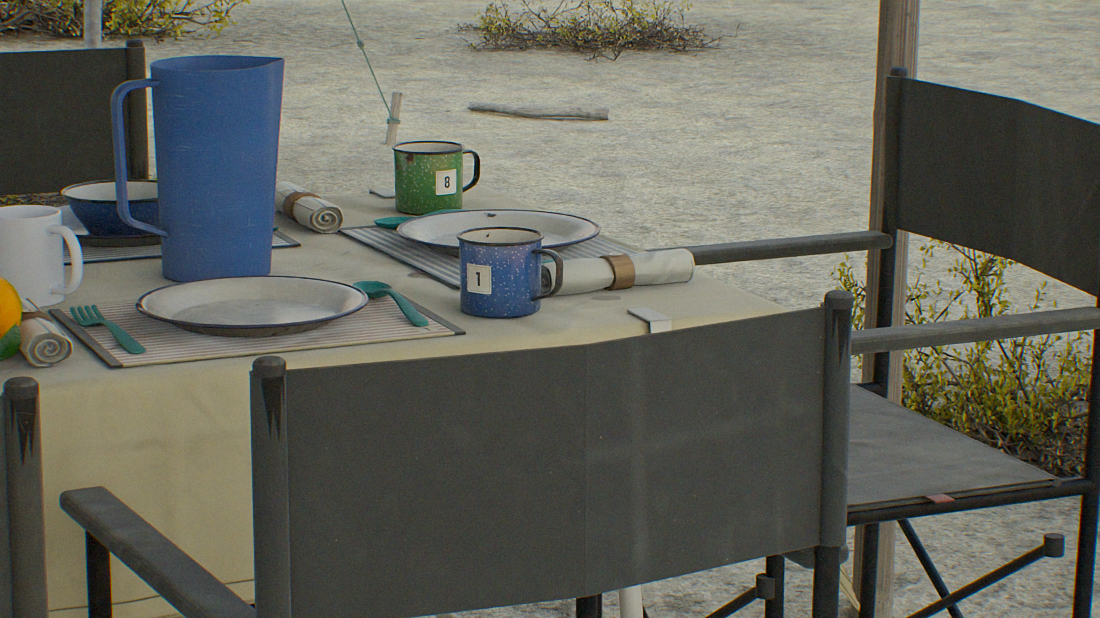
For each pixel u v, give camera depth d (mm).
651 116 8893
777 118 8851
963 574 4228
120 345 2628
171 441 2543
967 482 3150
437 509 2057
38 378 2518
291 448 2006
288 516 2013
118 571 2541
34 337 2543
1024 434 4997
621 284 2882
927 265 6544
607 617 4029
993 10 11947
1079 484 3184
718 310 2798
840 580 2853
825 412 2220
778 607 3050
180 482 2555
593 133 8543
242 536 2590
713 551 2183
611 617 4029
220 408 2561
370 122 8766
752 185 7626
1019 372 5092
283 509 2004
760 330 2168
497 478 2069
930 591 4147
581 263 2865
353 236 3165
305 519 2022
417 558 2060
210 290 2810
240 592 2602
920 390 4944
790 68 10057
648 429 2122
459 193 3327
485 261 2743
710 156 8112
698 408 2146
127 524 2324
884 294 3613
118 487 2529
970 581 4194
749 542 2203
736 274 6441
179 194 2895
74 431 2504
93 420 2510
